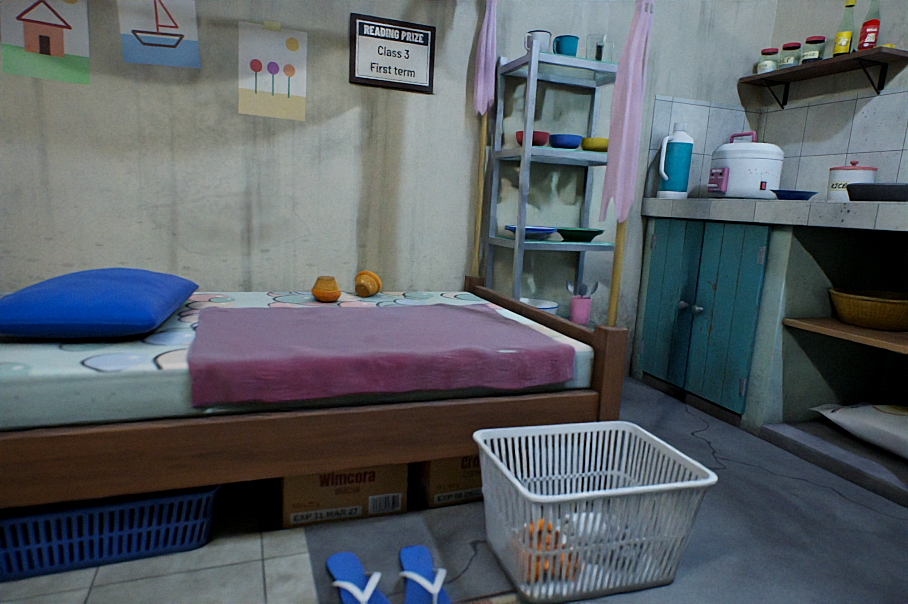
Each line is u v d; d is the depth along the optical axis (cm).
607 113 236.8
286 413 117.6
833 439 189.4
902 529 146.1
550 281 242.0
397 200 213.5
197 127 186.9
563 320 162.5
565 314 245.9
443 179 218.1
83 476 105.5
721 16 247.0
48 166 175.3
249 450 115.0
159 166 185.2
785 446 190.3
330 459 121.1
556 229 213.6
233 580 112.5
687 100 248.2
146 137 182.6
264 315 158.5
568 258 243.0
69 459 104.2
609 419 143.7
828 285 197.3
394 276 218.4
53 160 175.5
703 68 248.6
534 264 237.9
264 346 126.9
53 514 107.3
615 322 141.3
